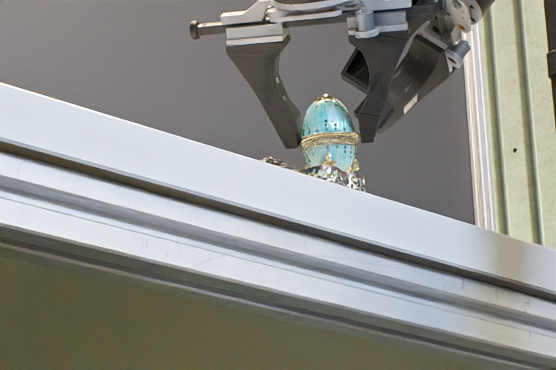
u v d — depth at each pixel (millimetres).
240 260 952
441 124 2202
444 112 2213
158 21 1926
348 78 1147
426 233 1047
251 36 1150
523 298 1106
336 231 996
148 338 1192
